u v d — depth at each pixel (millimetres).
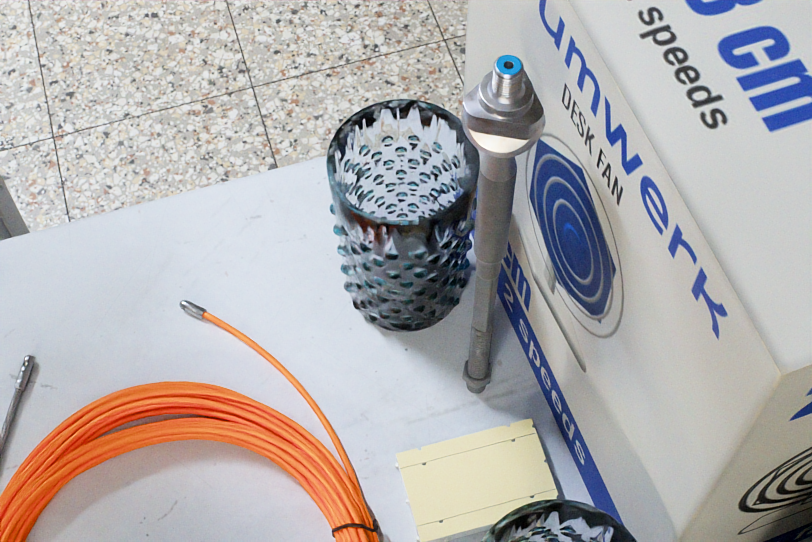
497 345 748
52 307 764
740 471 495
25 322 759
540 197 609
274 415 714
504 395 731
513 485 692
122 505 698
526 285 688
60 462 696
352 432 720
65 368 743
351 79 1817
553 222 601
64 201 1713
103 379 739
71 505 698
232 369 741
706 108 465
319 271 775
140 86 1815
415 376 738
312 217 796
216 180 1728
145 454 714
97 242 788
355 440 717
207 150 1754
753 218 439
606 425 620
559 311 639
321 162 818
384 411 726
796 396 434
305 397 728
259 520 693
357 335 752
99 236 790
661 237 473
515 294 720
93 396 733
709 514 540
